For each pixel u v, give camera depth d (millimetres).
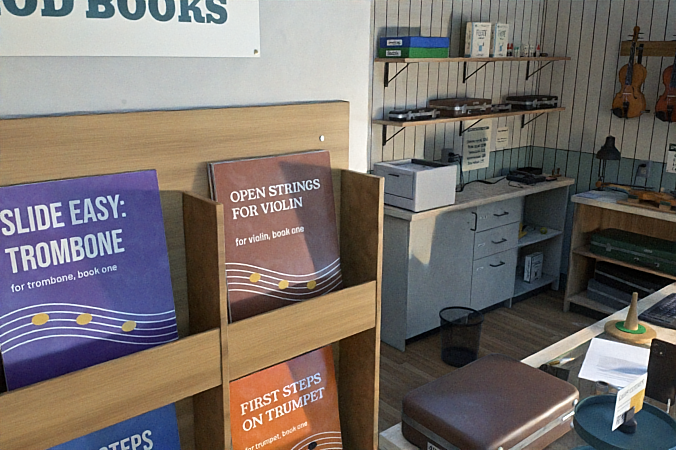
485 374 1476
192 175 913
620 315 2058
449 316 3991
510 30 4386
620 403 1065
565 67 4516
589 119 4433
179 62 879
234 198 943
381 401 3258
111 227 834
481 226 4017
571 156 4585
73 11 776
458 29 4040
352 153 1123
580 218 4277
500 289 4305
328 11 1025
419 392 1394
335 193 1100
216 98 926
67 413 760
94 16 793
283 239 1003
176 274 929
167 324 889
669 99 3842
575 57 4445
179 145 890
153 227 870
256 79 963
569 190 4639
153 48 850
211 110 911
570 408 1394
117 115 826
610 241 4102
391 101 3787
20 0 736
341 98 1080
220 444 934
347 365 1171
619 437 1082
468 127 4186
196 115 898
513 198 4183
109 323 838
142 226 860
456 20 4011
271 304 993
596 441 1057
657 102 3942
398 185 3624
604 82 4308
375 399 1124
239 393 1026
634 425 1088
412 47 3420
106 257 831
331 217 1065
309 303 977
